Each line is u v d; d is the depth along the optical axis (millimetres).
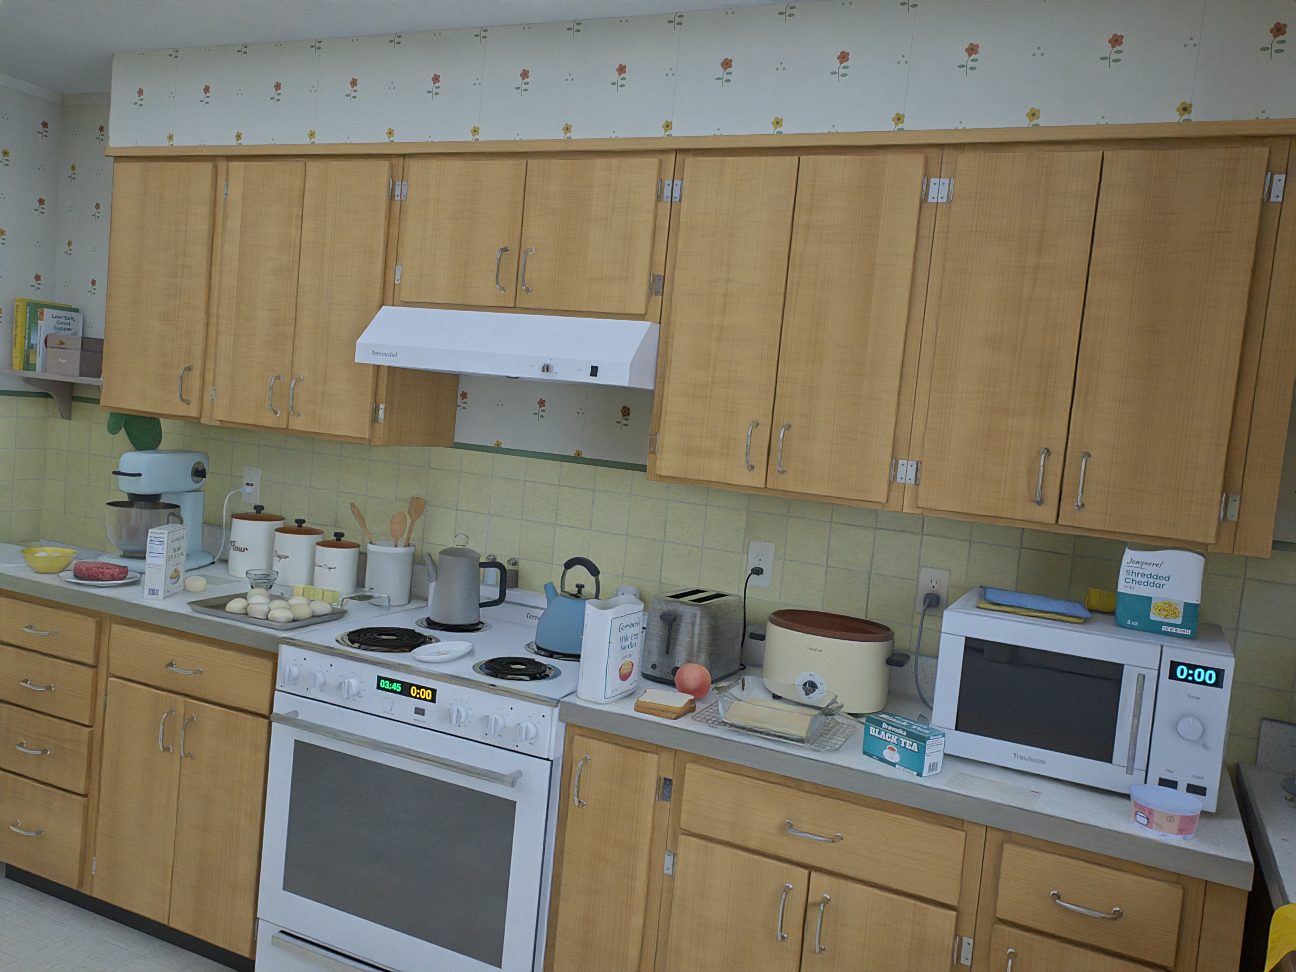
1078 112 2025
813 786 1997
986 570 2433
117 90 3118
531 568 2949
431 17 2557
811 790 1999
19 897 3005
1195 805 1760
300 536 3092
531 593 2891
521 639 2705
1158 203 1965
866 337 2197
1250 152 1902
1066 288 2033
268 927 2532
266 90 2879
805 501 2611
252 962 2710
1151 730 1913
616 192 2434
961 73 2113
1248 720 2221
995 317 2089
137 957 2756
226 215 2943
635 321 2396
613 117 2440
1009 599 2083
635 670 2285
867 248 2193
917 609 2496
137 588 2889
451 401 3015
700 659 2367
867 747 2015
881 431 2188
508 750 2256
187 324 3015
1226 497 1946
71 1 2716
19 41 3120
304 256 2829
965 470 2119
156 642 2699
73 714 2834
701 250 2348
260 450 3362
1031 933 1825
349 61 2758
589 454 2865
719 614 2412
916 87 2151
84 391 3698
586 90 2468
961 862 1867
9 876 3101
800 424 2261
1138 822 1776
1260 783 2097
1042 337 2053
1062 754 1948
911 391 2180
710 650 2388
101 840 2797
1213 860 1688
